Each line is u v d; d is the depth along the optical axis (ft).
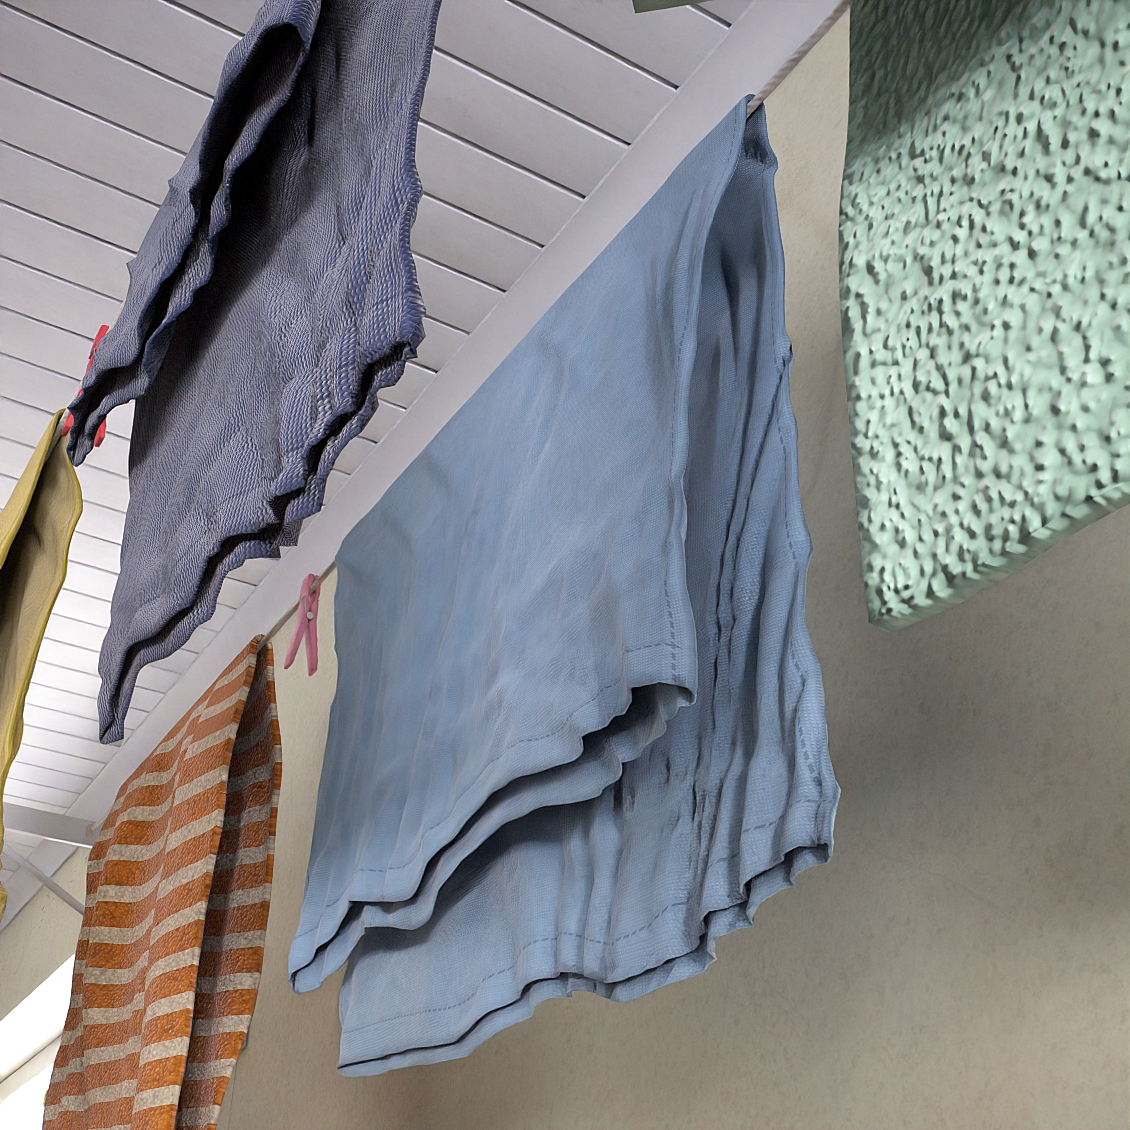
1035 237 0.587
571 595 1.984
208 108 3.473
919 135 0.680
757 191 2.055
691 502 1.972
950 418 0.597
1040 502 0.540
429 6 1.491
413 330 1.258
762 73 3.264
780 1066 2.289
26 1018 7.489
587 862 1.967
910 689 2.290
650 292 2.125
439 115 3.480
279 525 1.524
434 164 3.608
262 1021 4.303
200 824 3.175
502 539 2.330
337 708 2.726
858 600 2.468
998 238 0.604
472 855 2.221
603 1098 2.679
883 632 2.387
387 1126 3.398
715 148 2.100
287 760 4.806
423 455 2.785
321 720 4.631
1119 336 0.540
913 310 0.638
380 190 1.406
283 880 4.504
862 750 2.346
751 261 2.056
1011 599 2.156
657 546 1.790
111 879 3.577
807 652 1.668
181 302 1.799
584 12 3.236
